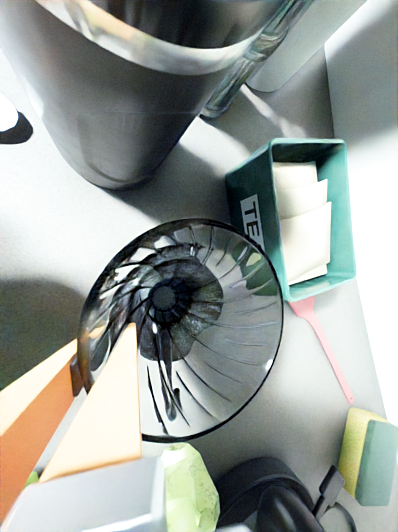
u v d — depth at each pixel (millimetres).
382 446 307
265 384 261
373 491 298
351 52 264
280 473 244
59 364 89
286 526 159
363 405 344
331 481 250
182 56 57
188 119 105
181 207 209
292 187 200
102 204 180
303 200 196
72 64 63
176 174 206
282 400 273
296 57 206
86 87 70
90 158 128
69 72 66
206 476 182
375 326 334
